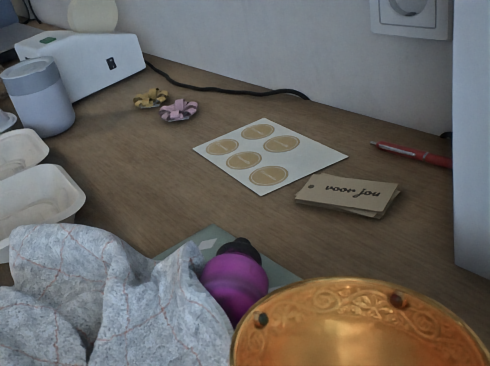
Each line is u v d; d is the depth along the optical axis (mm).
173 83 887
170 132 733
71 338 385
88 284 479
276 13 682
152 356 387
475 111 327
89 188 658
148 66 1013
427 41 515
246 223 510
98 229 456
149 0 976
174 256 418
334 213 488
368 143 573
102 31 974
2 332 376
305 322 345
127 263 416
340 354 338
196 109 776
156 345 394
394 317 326
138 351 392
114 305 381
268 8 692
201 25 856
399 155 539
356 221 471
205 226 524
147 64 988
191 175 616
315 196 504
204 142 679
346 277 338
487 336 348
